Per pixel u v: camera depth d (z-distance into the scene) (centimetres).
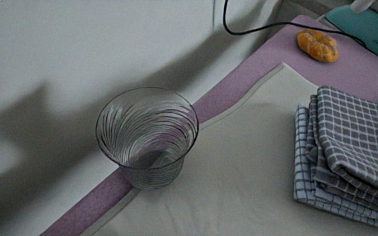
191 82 56.3
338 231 24.1
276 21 80.9
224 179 26.3
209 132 29.9
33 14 19.2
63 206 42.5
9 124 23.6
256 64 40.2
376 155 22.8
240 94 35.2
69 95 28.5
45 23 20.6
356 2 50.8
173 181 25.4
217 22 48.5
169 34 37.8
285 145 30.3
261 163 28.2
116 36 29.0
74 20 23.0
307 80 39.2
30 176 30.7
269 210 24.8
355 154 22.1
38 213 37.1
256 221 23.9
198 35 45.5
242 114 32.5
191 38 44.1
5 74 20.2
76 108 30.9
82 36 25.0
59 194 39.2
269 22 78.7
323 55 42.1
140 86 40.0
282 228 23.7
